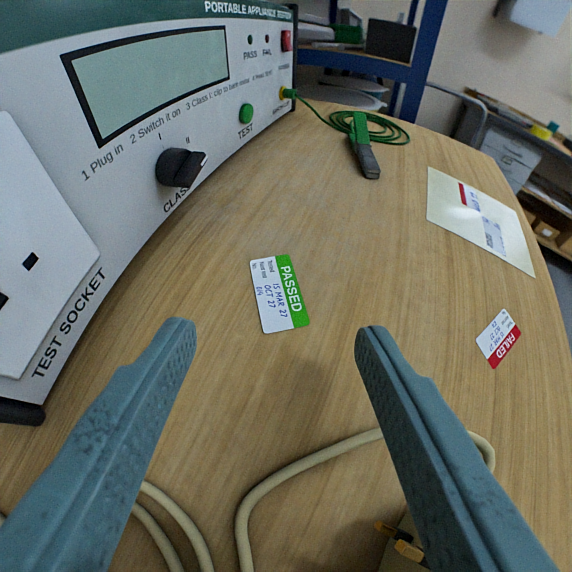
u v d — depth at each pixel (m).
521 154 0.904
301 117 0.308
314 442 0.099
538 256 0.169
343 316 0.137
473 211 0.198
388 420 0.060
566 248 1.149
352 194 0.199
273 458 0.094
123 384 0.052
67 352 0.102
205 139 0.170
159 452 0.091
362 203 0.192
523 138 0.833
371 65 0.309
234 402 0.109
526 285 0.148
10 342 0.061
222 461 0.092
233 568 0.059
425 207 0.195
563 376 0.101
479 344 0.122
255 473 0.089
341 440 0.099
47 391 0.088
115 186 0.110
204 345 0.126
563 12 0.440
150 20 0.072
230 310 0.138
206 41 0.113
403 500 0.077
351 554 0.063
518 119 0.785
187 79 0.119
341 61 0.323
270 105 0.243
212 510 0.076
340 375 0.118
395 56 0.318
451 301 0.141
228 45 0.133
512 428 0.089
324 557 0.063
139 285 0.146
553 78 0.765
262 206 0.188
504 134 0.886
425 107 1.449
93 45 0.057
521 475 0.072
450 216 0.190
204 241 0.167
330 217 0.181
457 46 0.958
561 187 1.230
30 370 0.077
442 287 0.147
